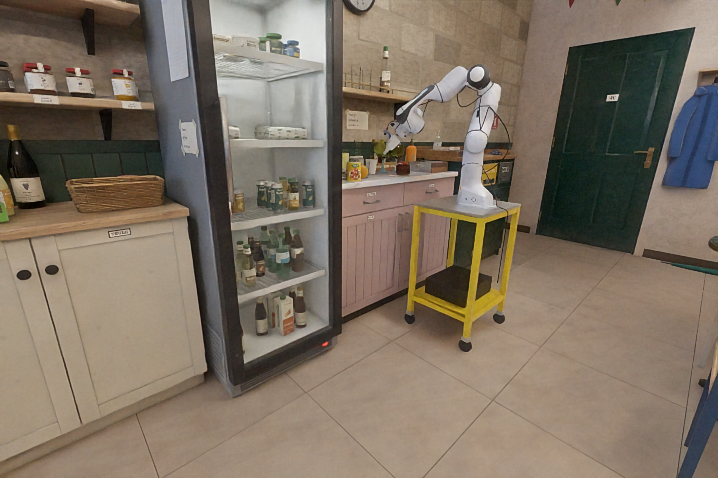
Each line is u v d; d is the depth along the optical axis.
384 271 2.157
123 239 1.166
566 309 2.312
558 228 3.928
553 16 3.579
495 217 1.700
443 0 2.683
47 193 1.327
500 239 3.280
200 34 1.023
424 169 2.355
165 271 1.290
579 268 3.061
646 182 3.274
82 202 1.146
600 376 1.656
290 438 1.287
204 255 1.354
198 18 1.010
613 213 3.516
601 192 3.560
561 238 3.924
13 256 0.985
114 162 1.452
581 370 1.697
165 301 1.315
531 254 3.415
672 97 3.034
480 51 3.209
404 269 2.306
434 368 1.693
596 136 3.505
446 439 1.295
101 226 1.098
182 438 1.280
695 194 3.040
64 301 1.092
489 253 3.315
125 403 1.292
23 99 1.055
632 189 3.369
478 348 1.862
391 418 1.388
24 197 1.195
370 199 1.907
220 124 1.126
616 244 3.544
